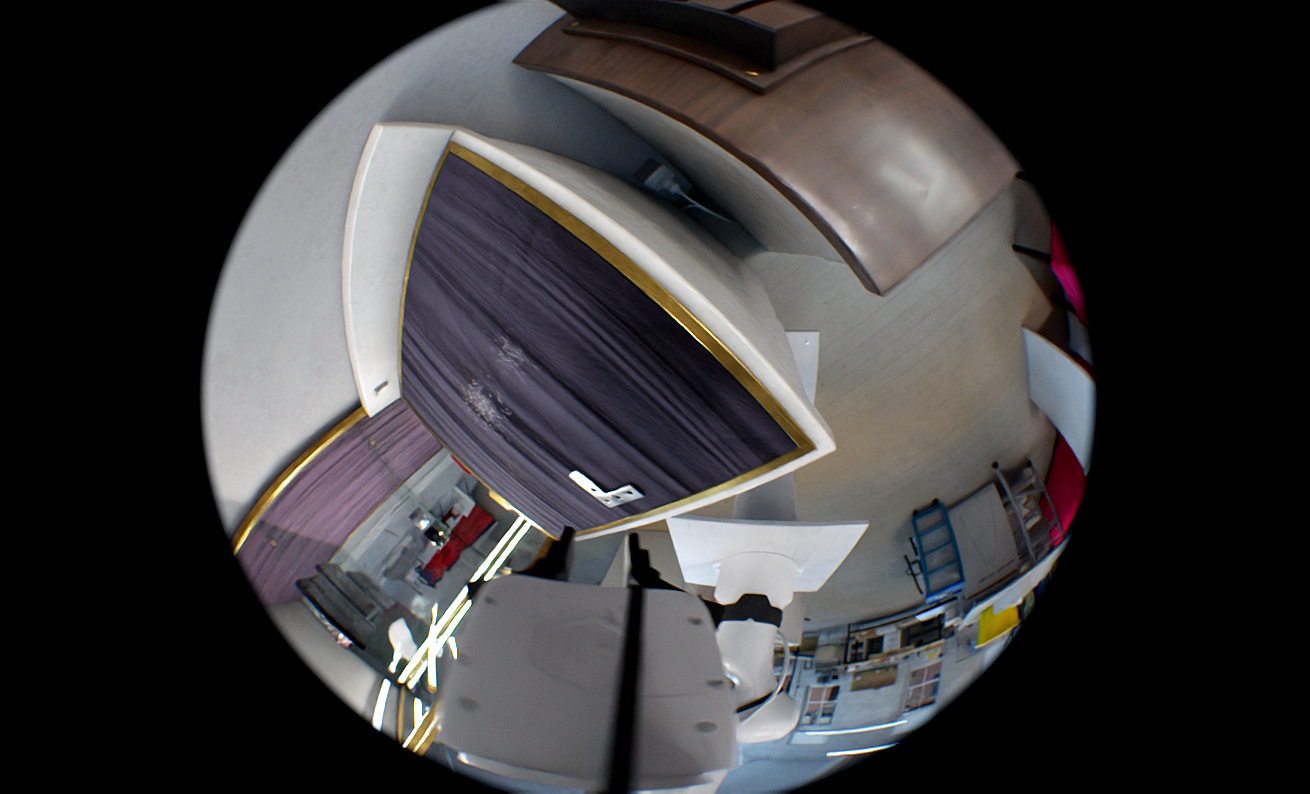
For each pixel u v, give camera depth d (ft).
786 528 1.200
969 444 2.742
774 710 0.504
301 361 0.508
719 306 0.537
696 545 1.528
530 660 0.172
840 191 0.350
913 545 4.076
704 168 0.943
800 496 4.690
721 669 0.190
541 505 1.220
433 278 0.679
